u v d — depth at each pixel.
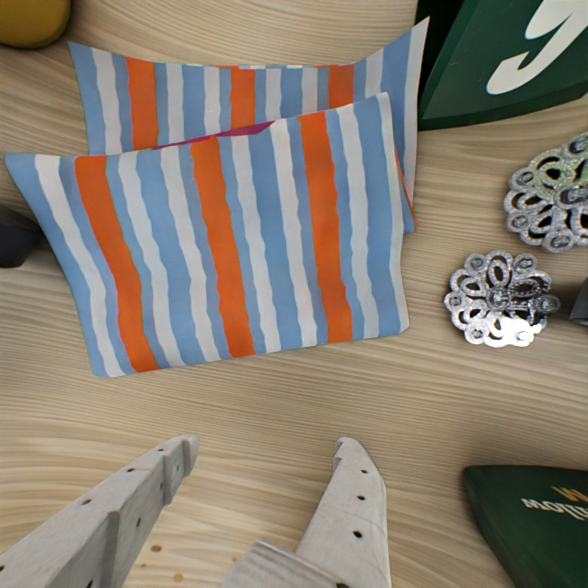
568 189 0.180
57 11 0.191
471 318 0.183
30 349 0.198
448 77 0.163
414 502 0.190
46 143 0.197
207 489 0.194
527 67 0.167
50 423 0.197
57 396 0.197
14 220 0.172
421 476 0.190
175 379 0.195
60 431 0.197
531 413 0.188
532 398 0.188
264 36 0.193
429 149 0.190
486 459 0.188
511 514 0.151
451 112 0.179
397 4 0.191
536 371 0.187
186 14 0.195
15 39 0.192
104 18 0.196
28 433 0.197
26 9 0.185
